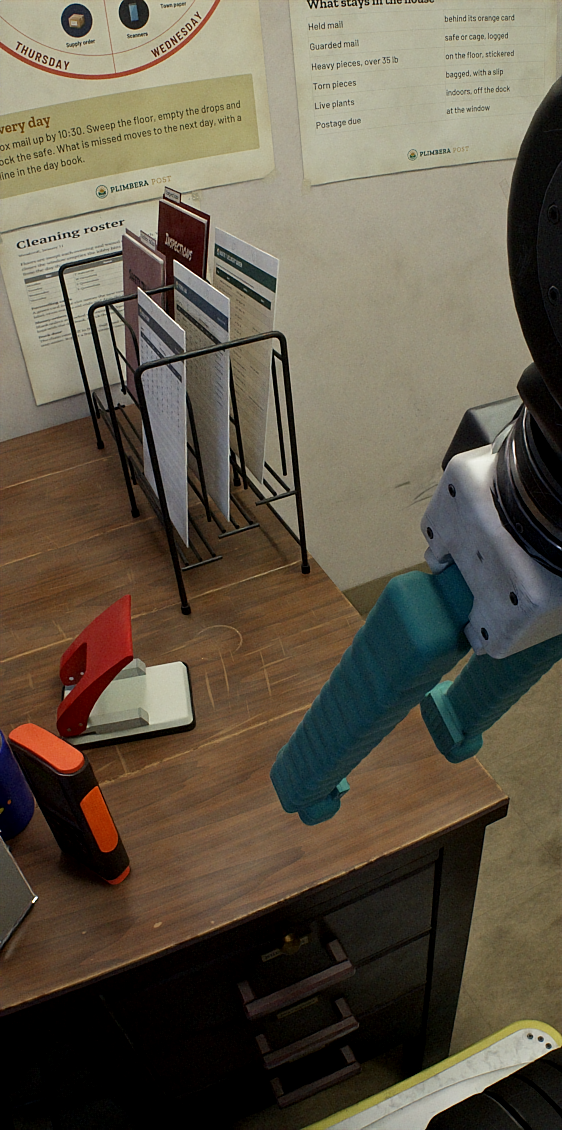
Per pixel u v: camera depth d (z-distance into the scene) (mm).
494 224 1706
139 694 887
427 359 1832
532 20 1466
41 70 1195
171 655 959
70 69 1212
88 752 845
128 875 717
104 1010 691
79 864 730
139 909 687
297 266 1581
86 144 1292
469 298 1787
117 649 797
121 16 1195
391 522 2058
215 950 697
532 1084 414
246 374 986
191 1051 807
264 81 1350
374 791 771
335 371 1751
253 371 963
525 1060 969
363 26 1356
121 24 1202
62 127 1260
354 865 706
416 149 1536
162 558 1124
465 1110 413
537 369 179
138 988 684
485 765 1732
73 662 878
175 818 766
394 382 1830
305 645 952
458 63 1464
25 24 1144
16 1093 1228
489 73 1500
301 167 1470
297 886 694
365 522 2022
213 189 1429
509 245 172
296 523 1934
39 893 706
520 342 1915
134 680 906
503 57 1491
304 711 867
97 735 845
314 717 389
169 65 1271
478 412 266
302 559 1054
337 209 1547
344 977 756
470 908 879
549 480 209
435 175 1587
